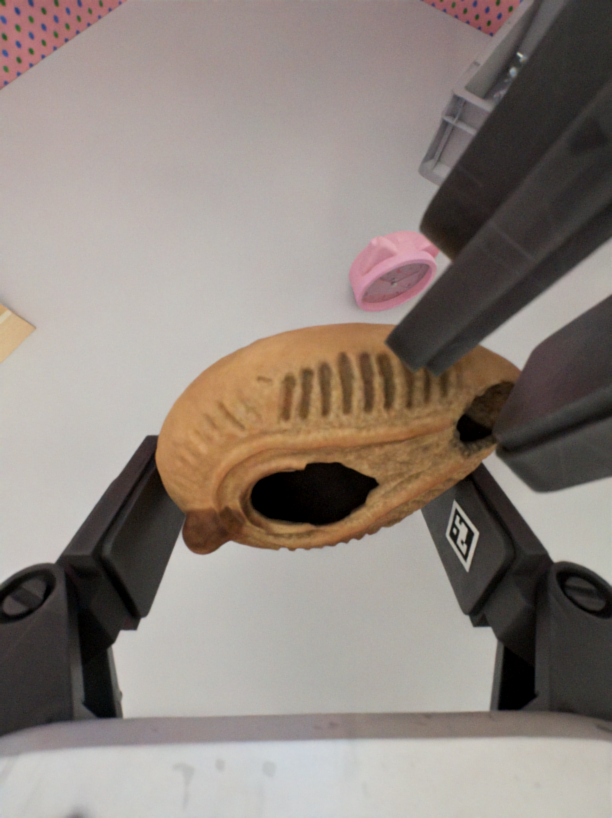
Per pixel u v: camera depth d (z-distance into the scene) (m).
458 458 0.069
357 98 0.576
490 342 0.470
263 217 0.495
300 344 0.060
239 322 0.448
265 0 0.625
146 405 0.410
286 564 0.376
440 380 0.060
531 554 0.060
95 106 0.526
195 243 0.475
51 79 0.534
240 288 0.462
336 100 0.571
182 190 0.497
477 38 0.645
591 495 0.424
